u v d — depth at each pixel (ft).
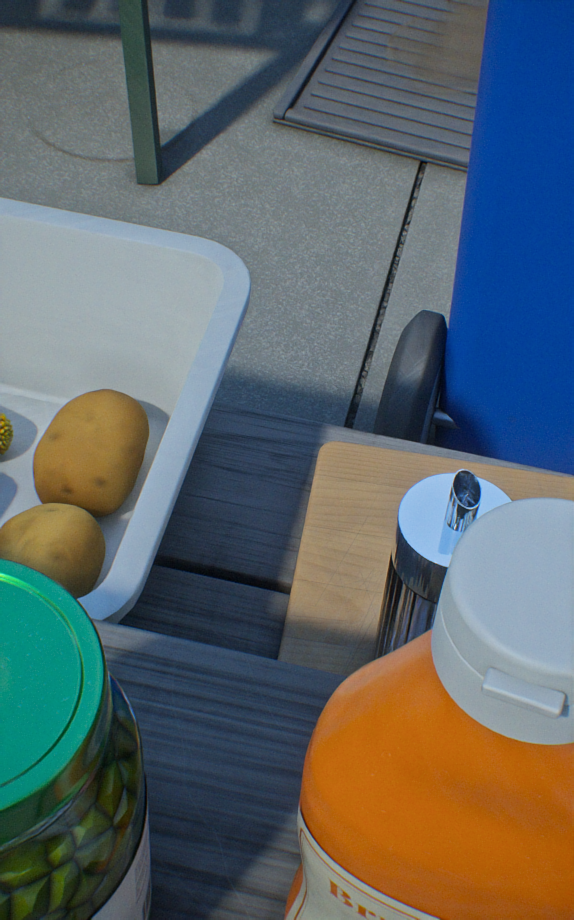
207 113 6.248
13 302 3.064
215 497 3.074
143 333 3.044
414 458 3.085
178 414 2.605
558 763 0.891
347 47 6.584
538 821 0.926
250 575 2.956
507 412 4.573
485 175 3.927
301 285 5.573
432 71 6.521
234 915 1.396
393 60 6.546
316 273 5.623
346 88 6.379
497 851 0.954
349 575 2.872
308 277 5.605
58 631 1.069
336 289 5.571
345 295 5.552
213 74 6.438
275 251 5.692
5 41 6.501
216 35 6.638
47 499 2.922
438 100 6.379
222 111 6.265
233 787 1.485
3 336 3.129
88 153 6.017
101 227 2.924
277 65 6.514
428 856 0.977
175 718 1.533
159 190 5.890
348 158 6.107
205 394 2.641
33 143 6.037
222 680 1.567
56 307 3.049
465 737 0.898
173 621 2.860
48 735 1.012
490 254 4.111
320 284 5.583
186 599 2.897
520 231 4.019
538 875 0.956
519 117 3.742
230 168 6.012
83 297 3.017
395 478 3.045
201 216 5.801
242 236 5.738
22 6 6.690
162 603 2.887
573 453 4.630
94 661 1.049
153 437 3.154
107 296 3.003
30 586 1.090
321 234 5.776
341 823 1.008
